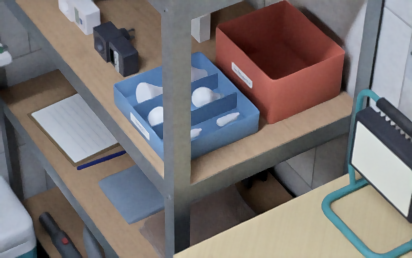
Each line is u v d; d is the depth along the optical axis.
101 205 2.487
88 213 2.468
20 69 2.808
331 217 1.992
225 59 2.134
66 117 2.696
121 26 2.293
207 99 2.073
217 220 2.421
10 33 2.719
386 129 1.886
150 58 2.216
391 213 2.020
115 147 2.627
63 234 2.923
